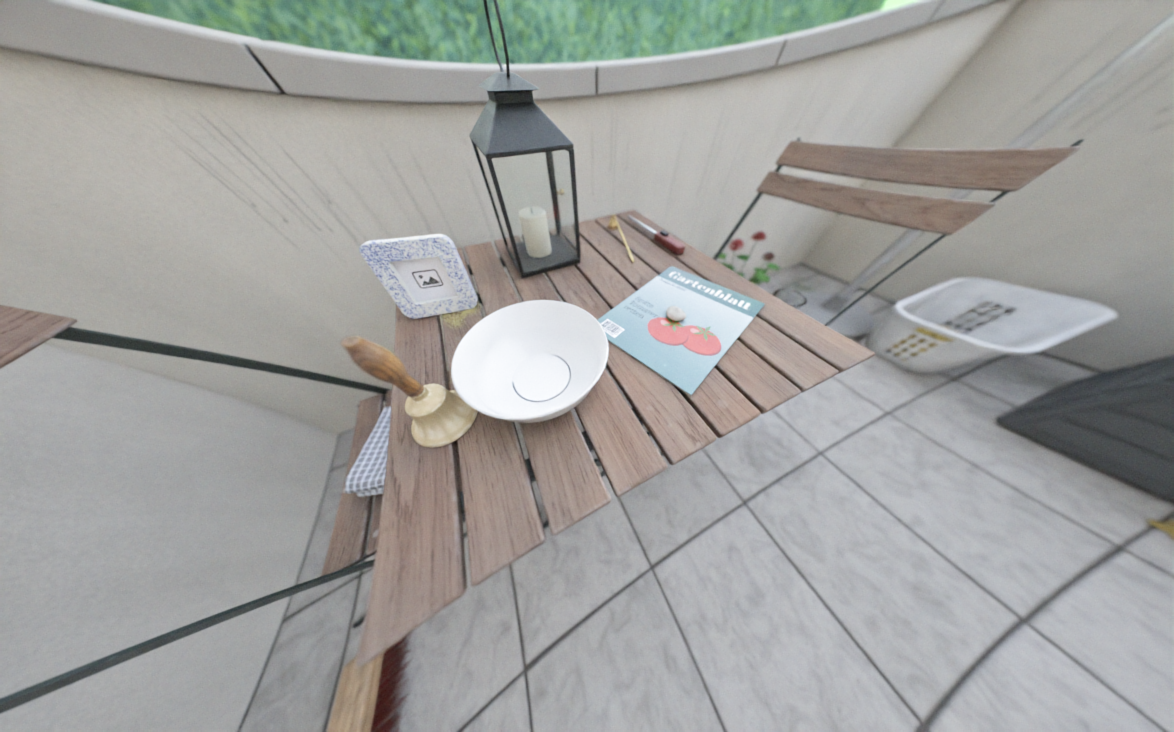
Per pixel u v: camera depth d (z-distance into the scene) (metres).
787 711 0.641
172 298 0.626
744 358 0.388
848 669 0.679
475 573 0.234
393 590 0.231
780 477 0.933
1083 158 1.116
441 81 0.534
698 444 0.303
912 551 0.816
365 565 0.457
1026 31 1.140
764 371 0.372
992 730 0.657
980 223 1.274
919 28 0.997
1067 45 1.101
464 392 0.278
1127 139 1.073
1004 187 0.509
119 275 0.585
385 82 0.511
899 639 0.713
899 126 1.297
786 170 1.152
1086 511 0.908
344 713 0.588
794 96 0.929
